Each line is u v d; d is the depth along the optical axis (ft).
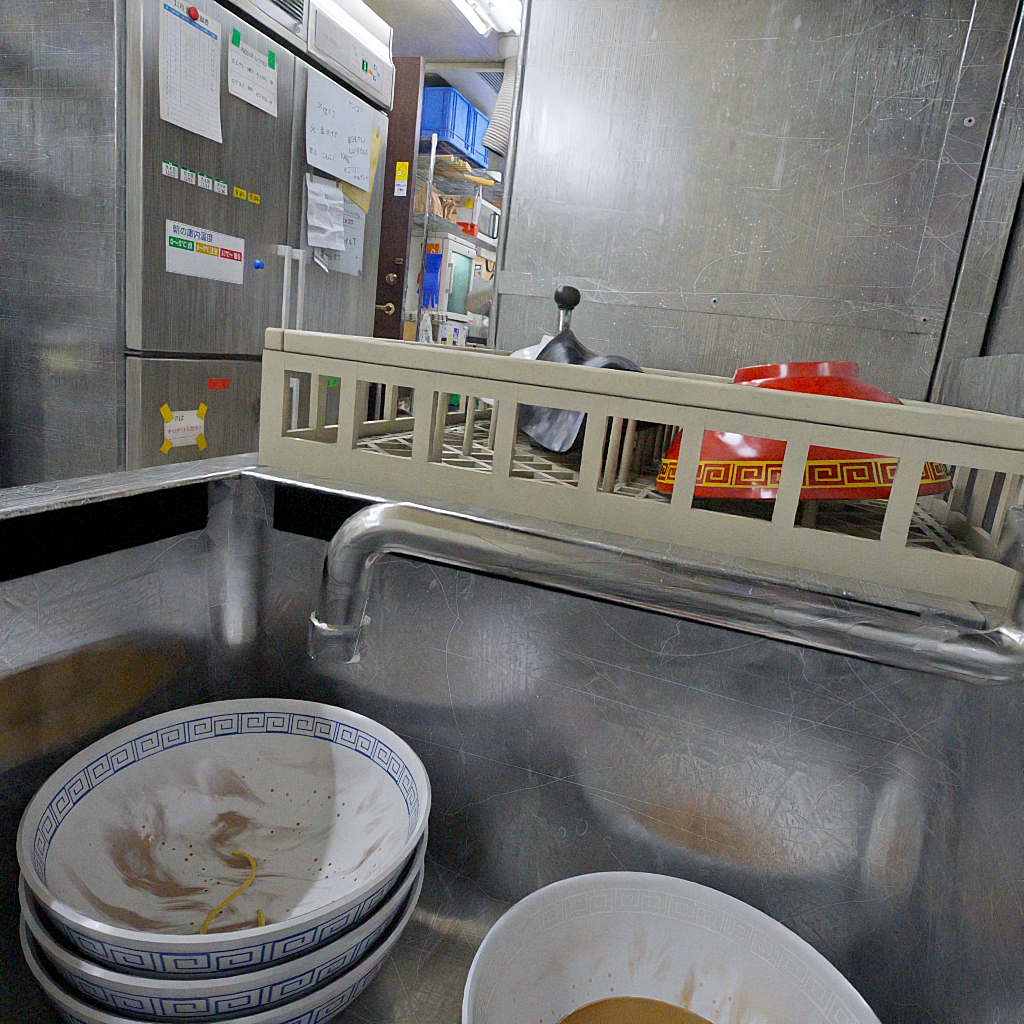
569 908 1.377
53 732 1.322
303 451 1.727
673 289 3.005
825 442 1.345
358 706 1.674
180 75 6.090
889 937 1.327
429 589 1.561
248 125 6.927
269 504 1.661
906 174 2.677
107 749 1.400
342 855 1.457
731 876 1.441
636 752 1.465
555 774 1.534
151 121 5.917
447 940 1.573
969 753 1.180
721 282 2.948
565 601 1.462
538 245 3.169
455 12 10.828
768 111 2.792
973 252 2.648
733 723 1.389
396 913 1.239
